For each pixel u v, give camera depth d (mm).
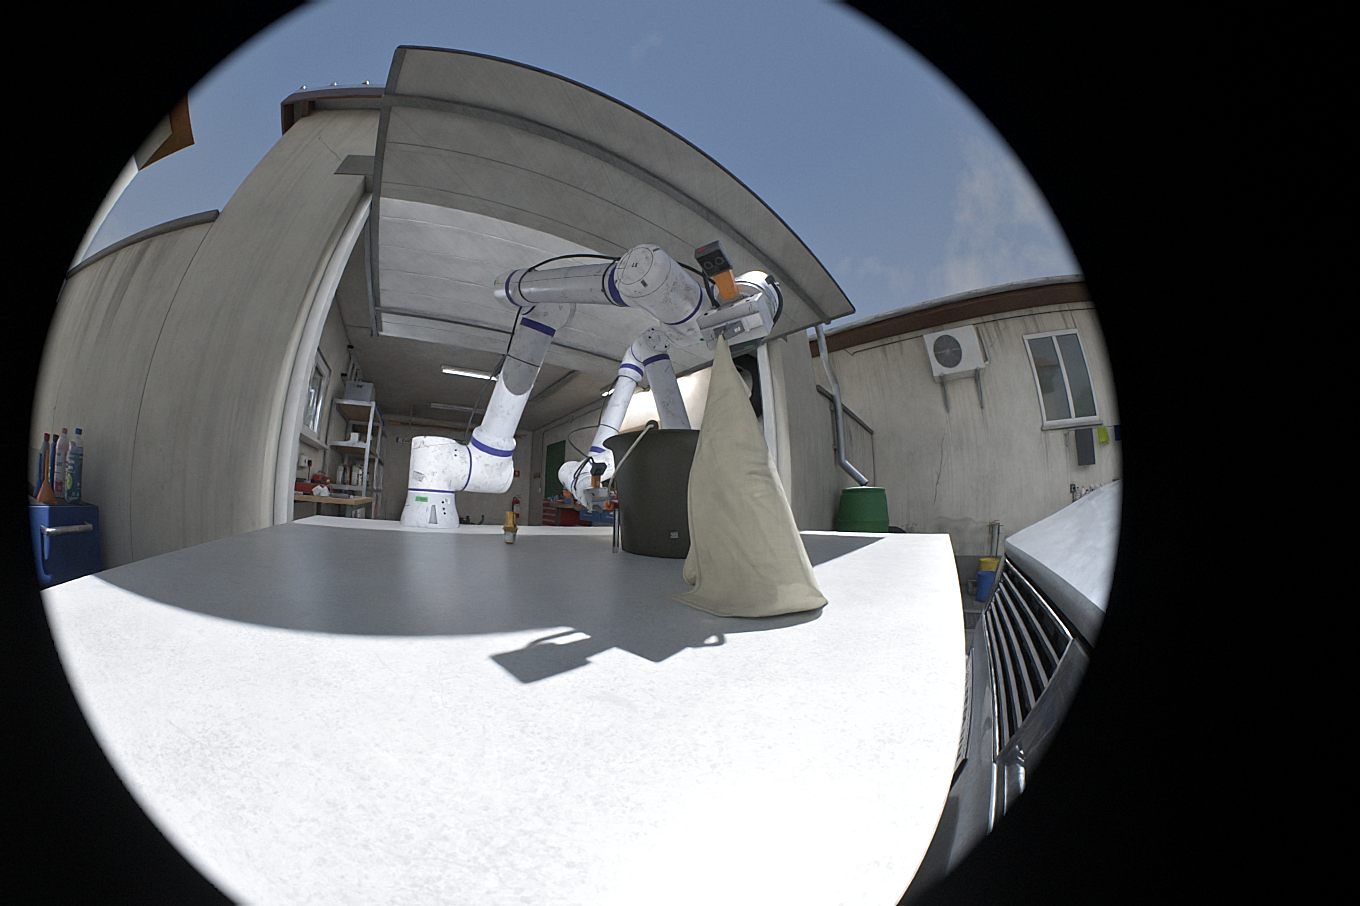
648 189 945
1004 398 1427
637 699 142
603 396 4877
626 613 285
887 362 2977
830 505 2283
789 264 1202
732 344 397
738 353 2263
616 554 654
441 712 118
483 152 768
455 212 1068
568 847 53
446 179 874
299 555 356
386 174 777
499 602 300
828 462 2293
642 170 838
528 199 1029
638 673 171
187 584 142
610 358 2564
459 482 1060
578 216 1131
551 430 6597
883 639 156
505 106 575
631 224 1158
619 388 1413
